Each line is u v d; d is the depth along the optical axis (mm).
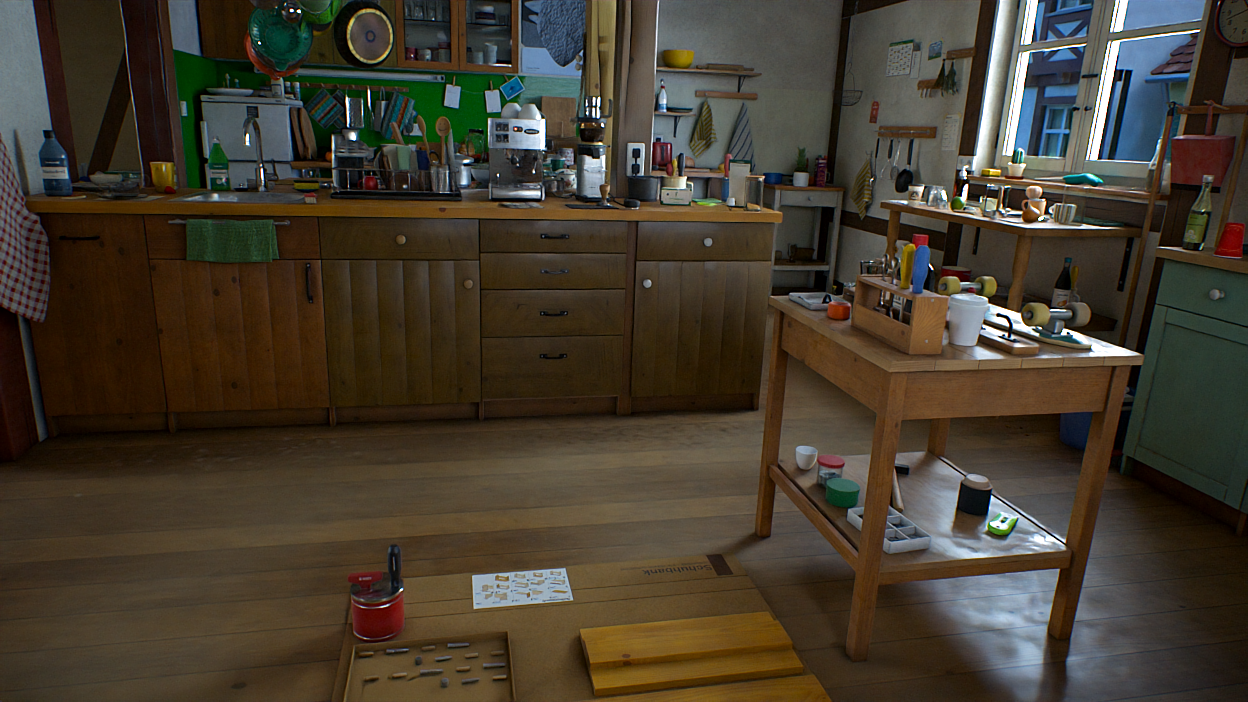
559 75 5772
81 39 5617
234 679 1761
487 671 1804
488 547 2351
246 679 1762
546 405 3438
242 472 2784
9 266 2642
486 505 2610
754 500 2718
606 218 3178
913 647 1961
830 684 1817
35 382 2947
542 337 3289
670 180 3608
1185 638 2039
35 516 2431
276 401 3137
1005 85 4468
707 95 6012
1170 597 2224
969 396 1768
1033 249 4118
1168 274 2807
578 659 1861
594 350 3351
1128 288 3542
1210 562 2422
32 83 2970
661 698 1718
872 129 5665
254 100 4857
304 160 5122
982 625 2062
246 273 2985
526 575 2200
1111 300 3635
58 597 2032
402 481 2761
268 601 2049
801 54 6092
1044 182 4010
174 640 1883
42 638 1873
